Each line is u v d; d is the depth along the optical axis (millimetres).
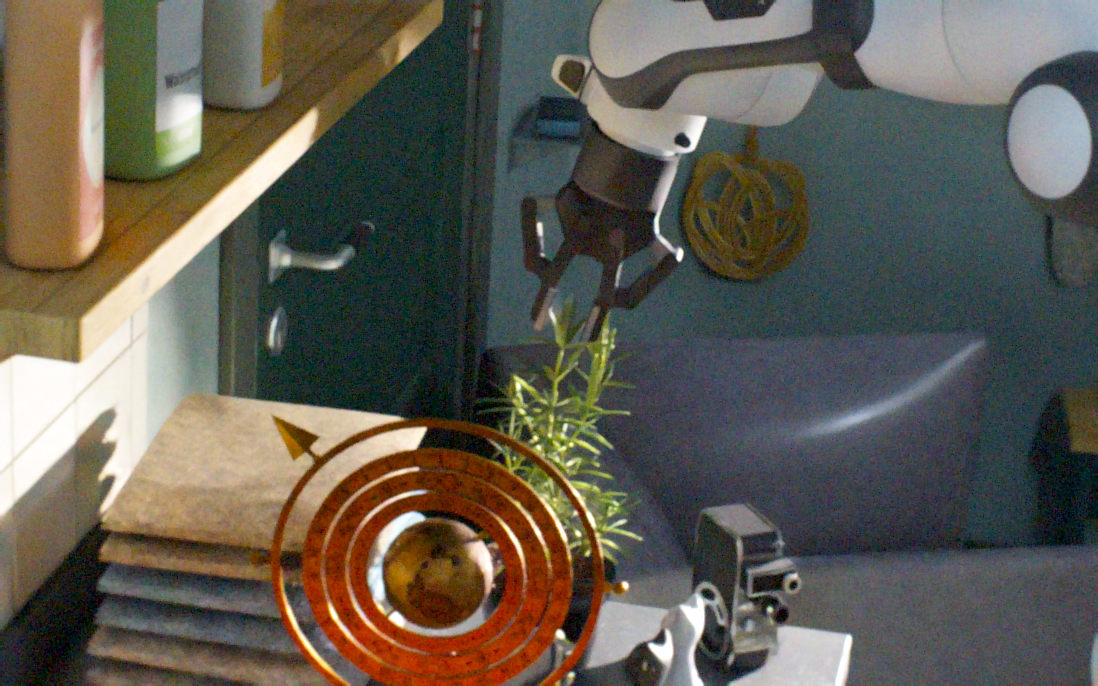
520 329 4048
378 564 2094
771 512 3359
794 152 4208
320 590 1749
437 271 3440
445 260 3471
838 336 3478
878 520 3443
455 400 3635
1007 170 4145
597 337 2089
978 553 2866
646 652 1958
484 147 3565
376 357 3175
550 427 2093
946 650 2859
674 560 2965
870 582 2820
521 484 1714
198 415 2193
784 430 3366
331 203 2877
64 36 1422
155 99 1609
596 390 2138
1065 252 4074
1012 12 1663
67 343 1401
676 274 4309
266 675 2022
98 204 1491
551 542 1725
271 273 2664
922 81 1740
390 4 2088
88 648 2059
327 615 1754
